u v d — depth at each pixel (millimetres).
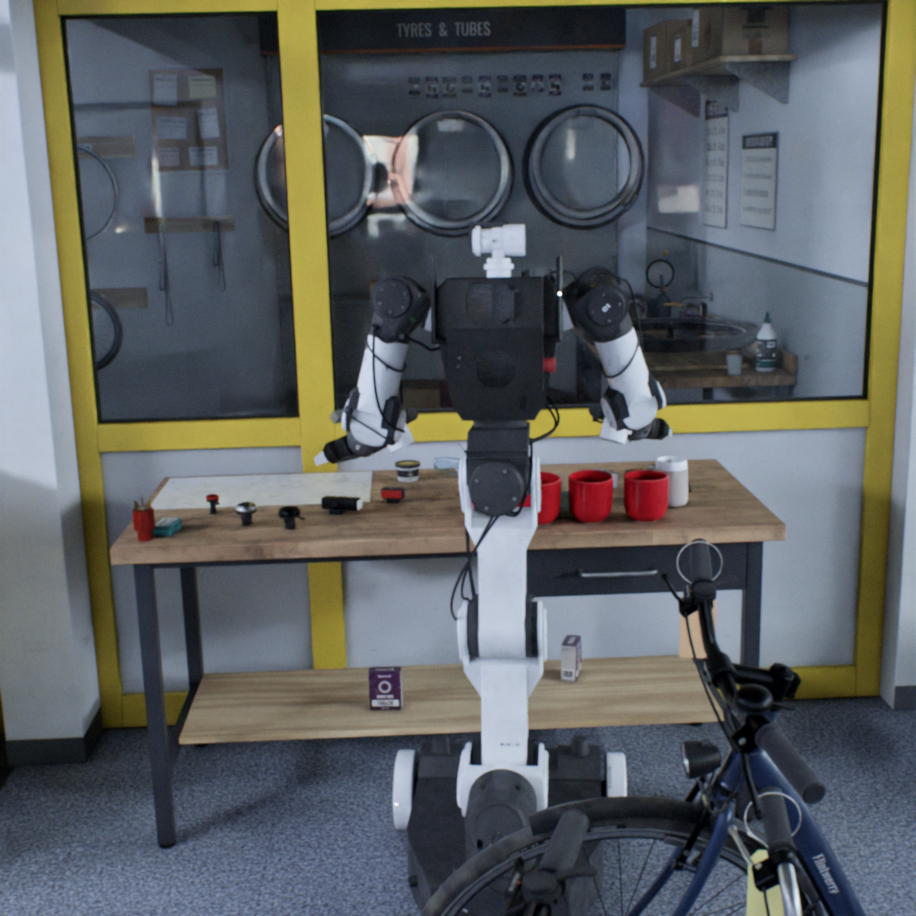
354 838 3224
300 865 3106
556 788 3101
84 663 3696
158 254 7478
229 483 3543
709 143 5920
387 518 3160
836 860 1962
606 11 7029
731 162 5574
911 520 3746
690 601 1994
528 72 7305
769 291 5057
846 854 3096
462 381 2629
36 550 3518
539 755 2906
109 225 7362
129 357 7609
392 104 7310
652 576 3082
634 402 2800
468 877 1976
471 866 1977
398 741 3759
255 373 7667
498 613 2825
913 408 3667
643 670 3677
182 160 7342
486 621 2824
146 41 7201
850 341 4153
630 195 7296
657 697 3491
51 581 3541
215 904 2950
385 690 3437
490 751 2912
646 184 7518
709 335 5323
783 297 4873
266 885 3023
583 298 2652
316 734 3329
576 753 3175
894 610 3850
